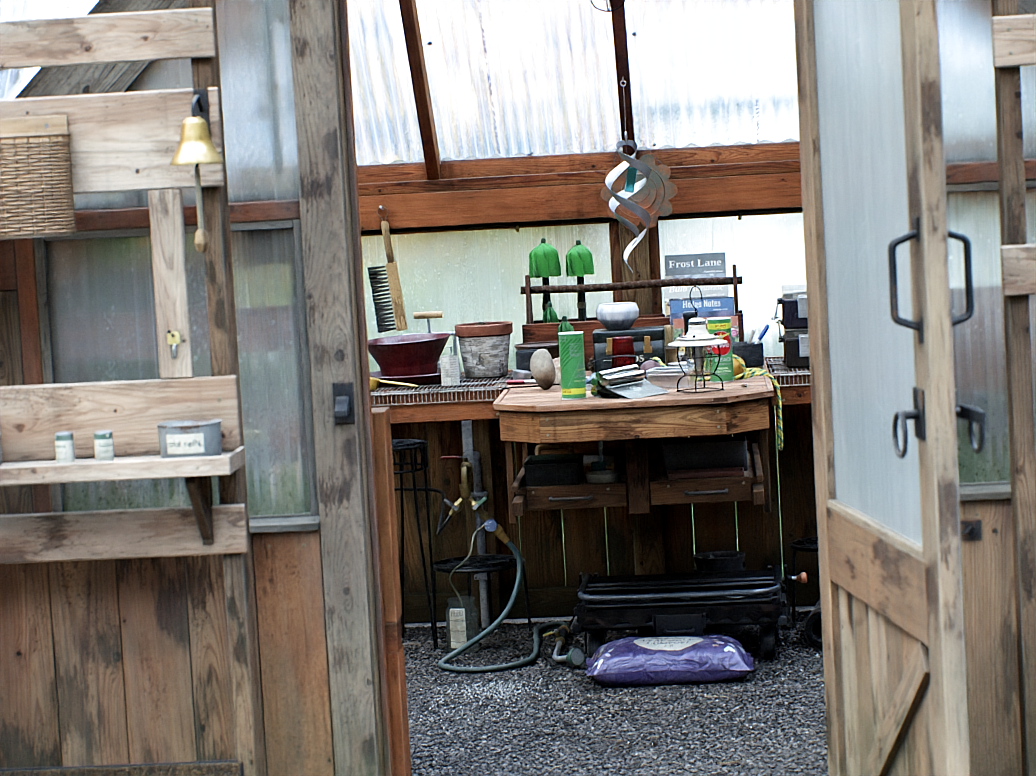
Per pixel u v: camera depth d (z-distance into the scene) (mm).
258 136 5150
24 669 5243
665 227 8334
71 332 5208
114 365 5208
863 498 4786
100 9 5118
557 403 7110
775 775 6233
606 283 8180
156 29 4890
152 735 5236
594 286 8177
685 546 8438
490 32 7951
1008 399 4925
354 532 5173
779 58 8024
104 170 4919
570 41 7975
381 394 7850
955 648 4228
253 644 5048
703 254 8326
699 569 8084
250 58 5138
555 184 8277
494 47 7997
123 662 5228
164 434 4828
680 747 6557
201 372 5198
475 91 8137
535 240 8366
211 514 4957
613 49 8014
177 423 4912
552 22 7936
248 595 5021
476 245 8380
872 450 4693
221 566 5197
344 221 5123
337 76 5117
